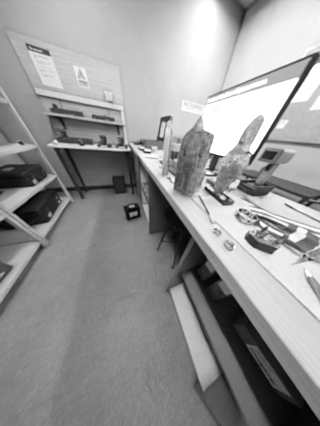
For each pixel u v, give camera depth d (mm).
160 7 1114
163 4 1109
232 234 250
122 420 461
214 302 453
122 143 1596
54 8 936
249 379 313
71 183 1885
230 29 1390
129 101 1483
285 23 1063
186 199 372
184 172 340
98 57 1172
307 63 289
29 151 1445
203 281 516
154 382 539
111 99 1379
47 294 767
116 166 1975
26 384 502
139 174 1334
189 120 1919
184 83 1570
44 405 469
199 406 503
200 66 1514
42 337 614
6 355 557
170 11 1150
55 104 1211
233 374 317
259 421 266
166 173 558
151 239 1260
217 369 527
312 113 992
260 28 1236
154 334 668
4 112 1181
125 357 590
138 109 1571
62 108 1303
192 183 362
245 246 224
